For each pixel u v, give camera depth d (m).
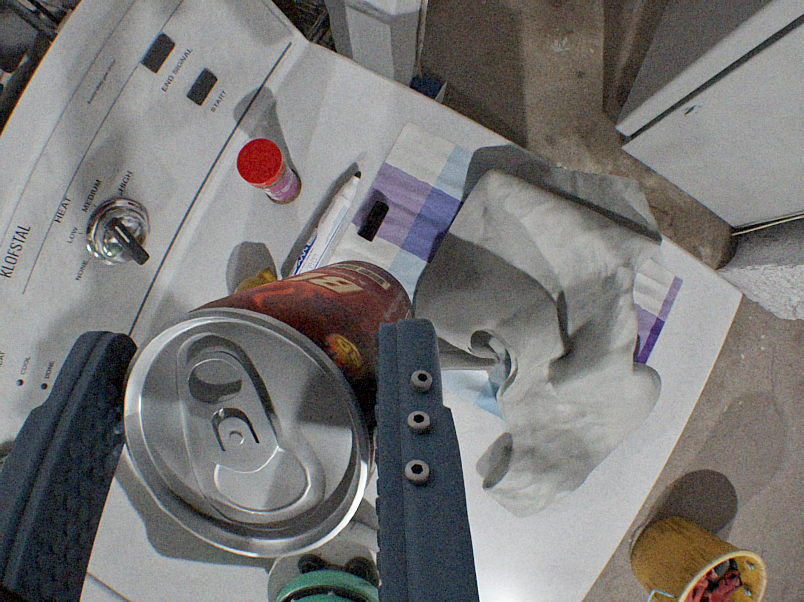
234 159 0.446
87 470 0.072
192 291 0.453
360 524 0.457
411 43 0.884
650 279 0.484
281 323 0.081
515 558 0.472
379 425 0.072
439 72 1.394
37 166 0.285
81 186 0.324
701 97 0.967
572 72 1.422
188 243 0.442
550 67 1.418
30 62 1.296
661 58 1.142
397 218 0.467
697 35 0.926
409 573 0.054
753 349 1.458
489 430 0.472
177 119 0.373
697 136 1.117
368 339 0.106
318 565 0.408
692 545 1.199
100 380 0.079
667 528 1.349
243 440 0.085
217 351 0.083
